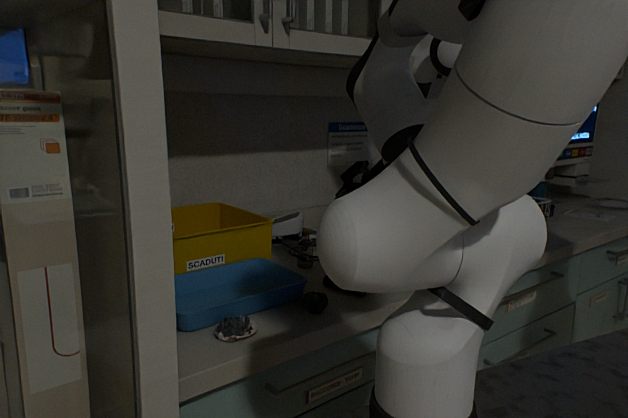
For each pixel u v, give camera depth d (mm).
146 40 578
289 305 1026
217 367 794
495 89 358
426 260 462
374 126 719
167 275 648
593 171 2281
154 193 617
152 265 633
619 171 2201
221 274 1126
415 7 568
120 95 572
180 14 895
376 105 715
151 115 597
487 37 354
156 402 674
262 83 1396
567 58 329
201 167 1384
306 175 1623
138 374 655
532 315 1507
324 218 493
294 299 1039
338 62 1348
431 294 561
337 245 467
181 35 903
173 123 1312
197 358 815
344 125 1680
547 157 392
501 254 504
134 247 614
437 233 441
